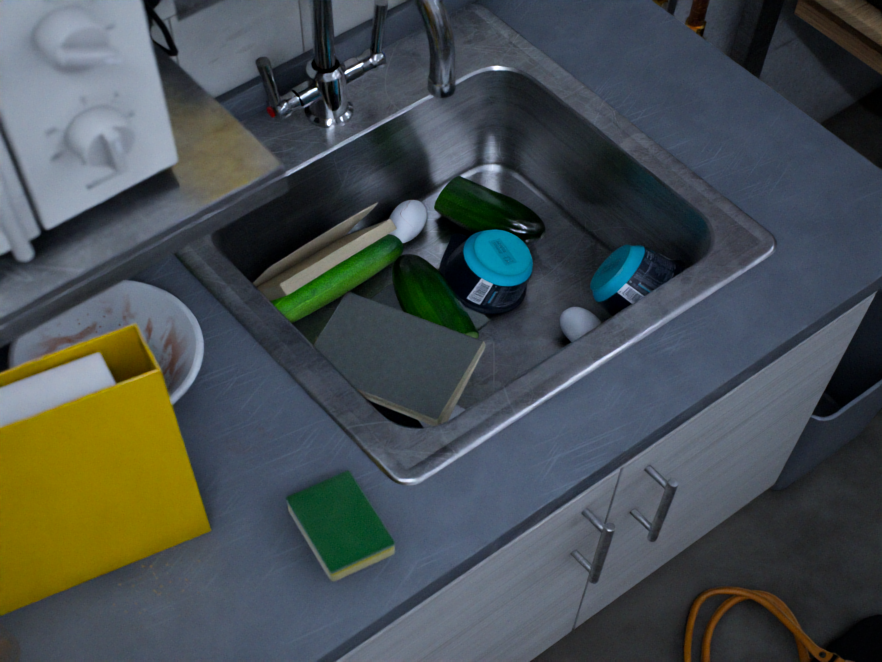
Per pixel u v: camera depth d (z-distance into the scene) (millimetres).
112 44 881
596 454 1379
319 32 1493
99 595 1293
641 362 1438
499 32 1693
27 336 1379
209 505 1345
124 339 1091
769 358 1463
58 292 974
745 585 2254
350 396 1410
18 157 905
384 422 1394
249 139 1043
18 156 904
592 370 1432
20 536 1174
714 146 1600
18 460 1075
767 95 1644
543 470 1369
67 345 1414
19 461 1077
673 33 1698
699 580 2258
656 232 1626
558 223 1748
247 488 1355
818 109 2736
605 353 1439
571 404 1410
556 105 1644
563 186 1726
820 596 2245
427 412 1517
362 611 1287
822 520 2319
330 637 1273
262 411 1402
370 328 1573
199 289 1484
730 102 1637
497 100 1705
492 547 1342
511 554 1553
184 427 1391
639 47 1685
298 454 1376
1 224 879
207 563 1311
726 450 1824
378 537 1295
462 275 1632
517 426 1395
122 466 1153
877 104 2830
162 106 954
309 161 1582
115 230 995
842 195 1562
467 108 1698
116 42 882
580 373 1426
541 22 1707
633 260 1571
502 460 1374
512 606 1727
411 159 1699
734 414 1712
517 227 1678
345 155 1612
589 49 1682
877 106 2827
